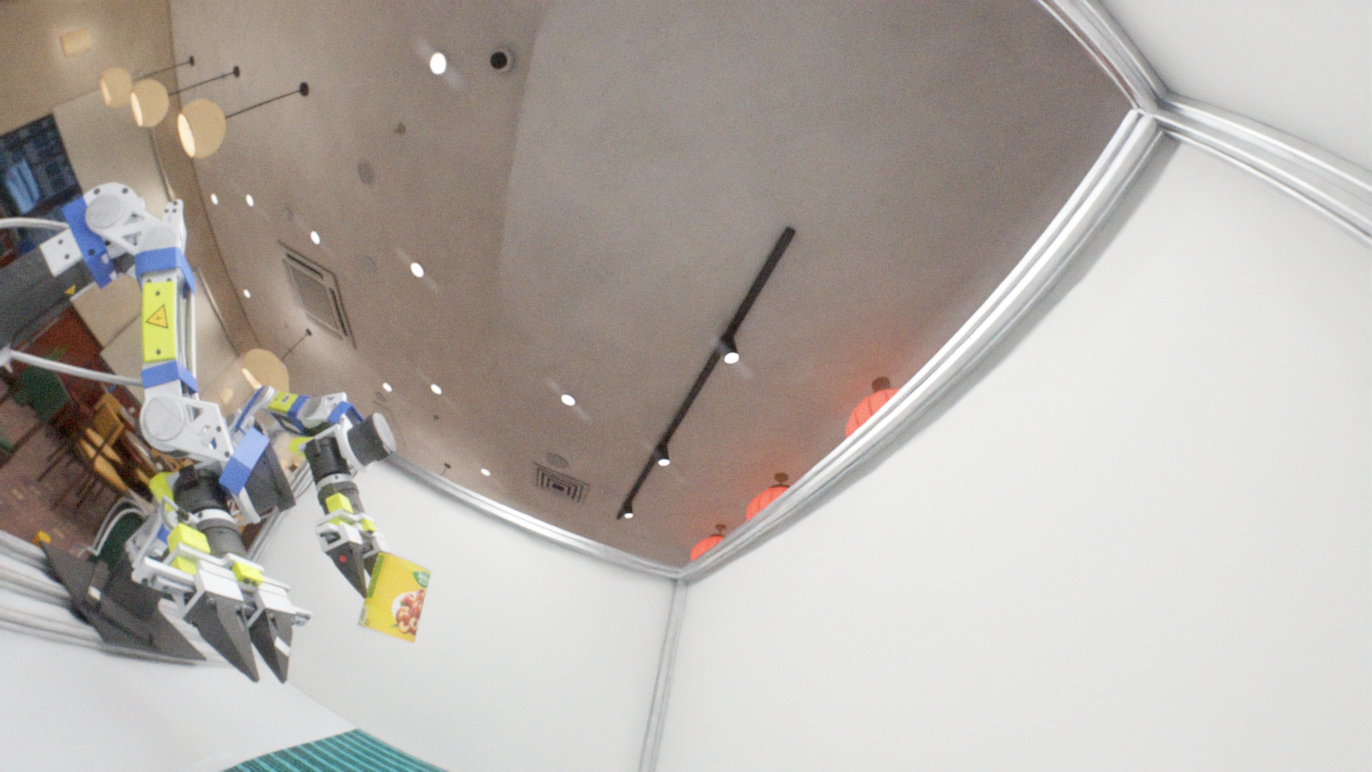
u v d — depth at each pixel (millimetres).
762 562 626
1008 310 320
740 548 723
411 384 3148
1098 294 244
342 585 551
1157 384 172
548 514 3336
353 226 2076
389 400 3463
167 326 153
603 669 703
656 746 583
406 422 3692
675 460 2345
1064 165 1003
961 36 852
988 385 342
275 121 1555
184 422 153
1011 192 1112
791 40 960
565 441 2405
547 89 1115
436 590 668
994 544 257
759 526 644
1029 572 213
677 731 560
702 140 1186
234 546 153
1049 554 205
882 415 455
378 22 1243
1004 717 156
